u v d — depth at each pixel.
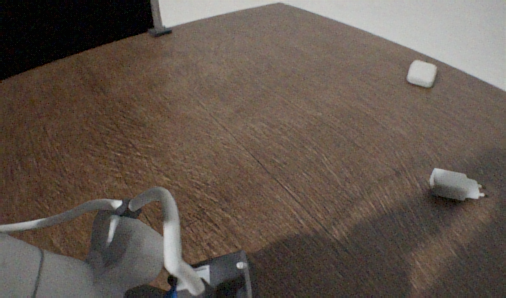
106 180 0.468
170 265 0.127
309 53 0.810
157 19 0.923
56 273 0.150
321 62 0.768
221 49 0.839
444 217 0.402
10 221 0.403
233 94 0.653
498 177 0.456
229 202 0.434
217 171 0.481
